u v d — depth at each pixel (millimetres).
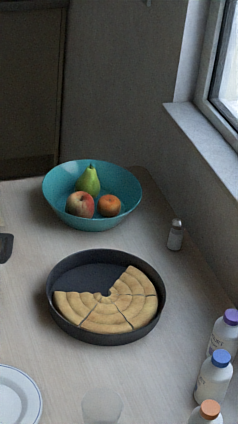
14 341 1322
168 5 1659
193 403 1240
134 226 1658
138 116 1976
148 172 1858
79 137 2627
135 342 1353
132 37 1932
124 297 1411
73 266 1505
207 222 1625
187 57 1649
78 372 1275
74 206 1600
